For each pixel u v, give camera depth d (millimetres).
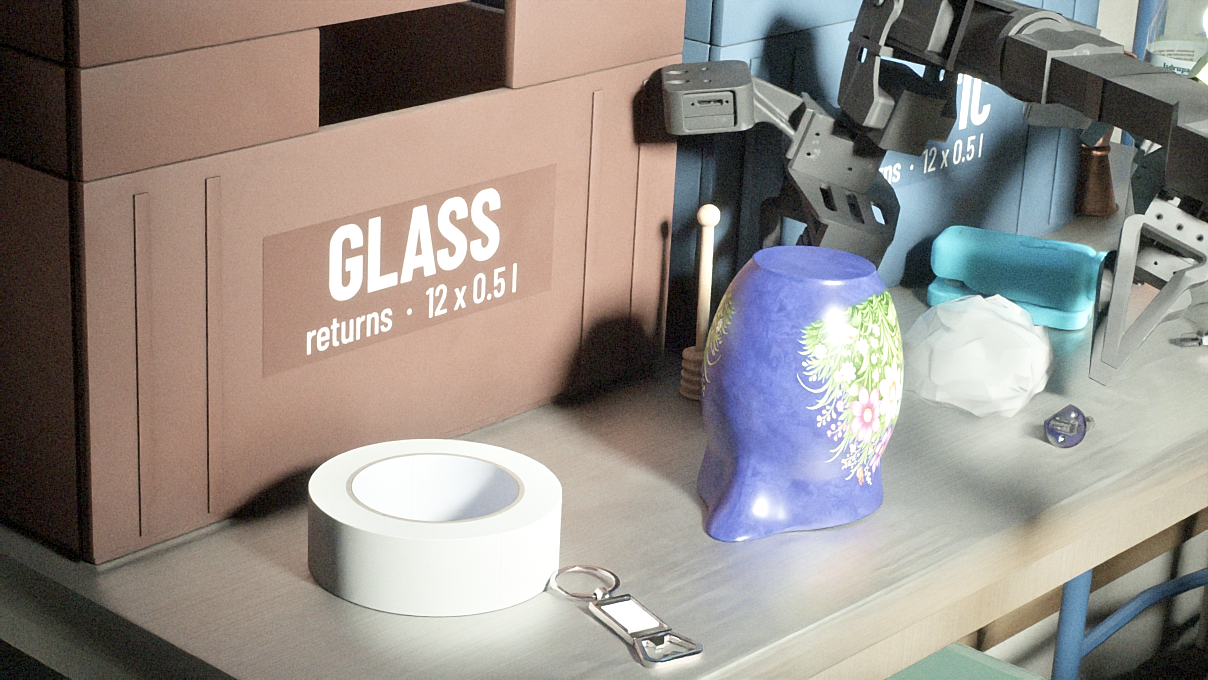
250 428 1152
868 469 1199
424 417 1245
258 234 1122
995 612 1283
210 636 1049
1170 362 1446
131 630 1060
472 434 1280
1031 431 1328
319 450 1192
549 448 1268
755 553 1160
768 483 1181
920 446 1299
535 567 1097
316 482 1116
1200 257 1285
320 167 1140
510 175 1244
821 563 1153
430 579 1071
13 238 1080
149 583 1094
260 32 1089
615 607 1085
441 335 1238
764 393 1167
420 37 1444
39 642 1180
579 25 1254
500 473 1144
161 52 1050
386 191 1179
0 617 1199
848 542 1178
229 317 1122
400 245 1196
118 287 1067
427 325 1227
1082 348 1461
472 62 1421
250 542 1140
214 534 1146
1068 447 1305
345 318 1180
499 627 1072
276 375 1156
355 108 1496
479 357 1265
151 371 1093
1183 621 2872
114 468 1094
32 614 1111
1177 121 1034
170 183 1073
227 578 1103
